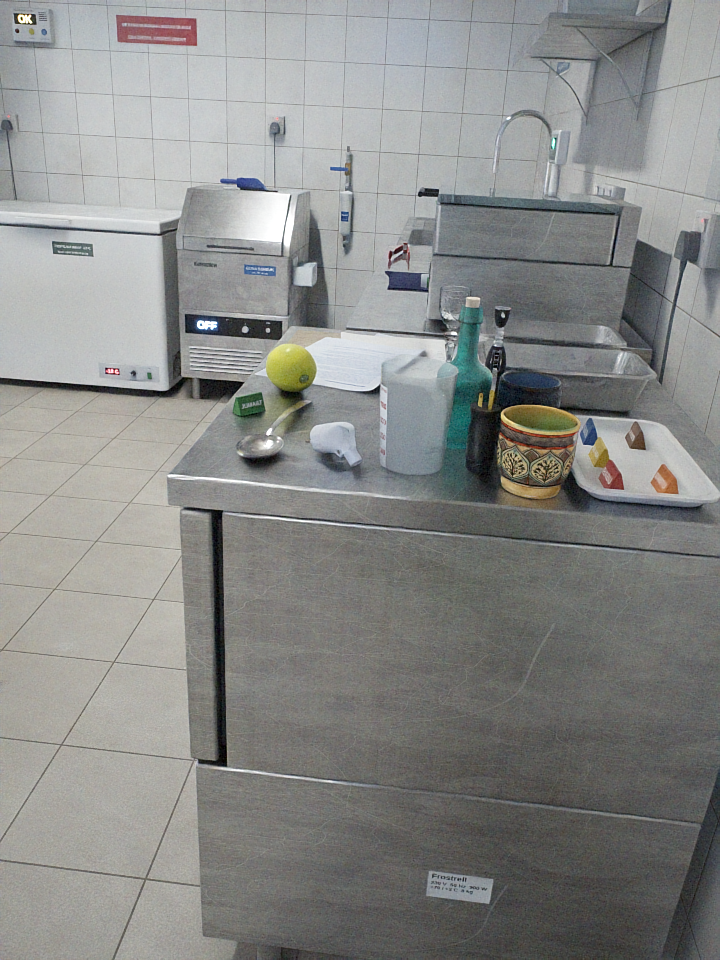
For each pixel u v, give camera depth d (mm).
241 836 1113
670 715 956
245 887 1154
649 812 1019
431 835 1075
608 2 2459
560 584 901
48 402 3810
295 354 1169
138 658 2022
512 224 1591
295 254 3756
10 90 4076
